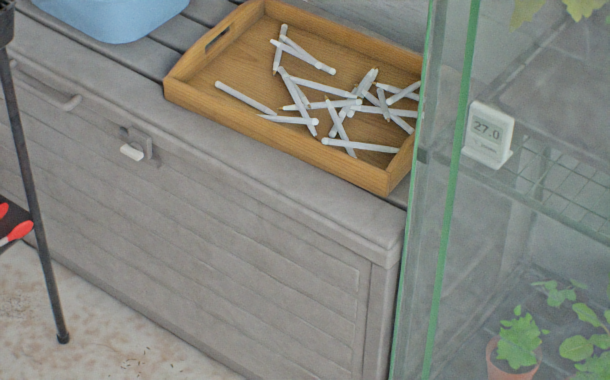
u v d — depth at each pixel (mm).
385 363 2246
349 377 2300
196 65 2291
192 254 2391
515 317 2465
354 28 2419
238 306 2393
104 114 2293
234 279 2353
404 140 2192
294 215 2124
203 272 2395
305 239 2162
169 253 2430
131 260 2526
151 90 2283
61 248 2676
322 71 2314
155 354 2569
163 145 2237
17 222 2379
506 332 2280
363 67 2325
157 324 2623
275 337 2370
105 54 2362
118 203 2442
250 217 2215
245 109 2238
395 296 2143
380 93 2248
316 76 2304
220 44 2334
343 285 2169
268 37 2379
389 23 2480
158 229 2408
